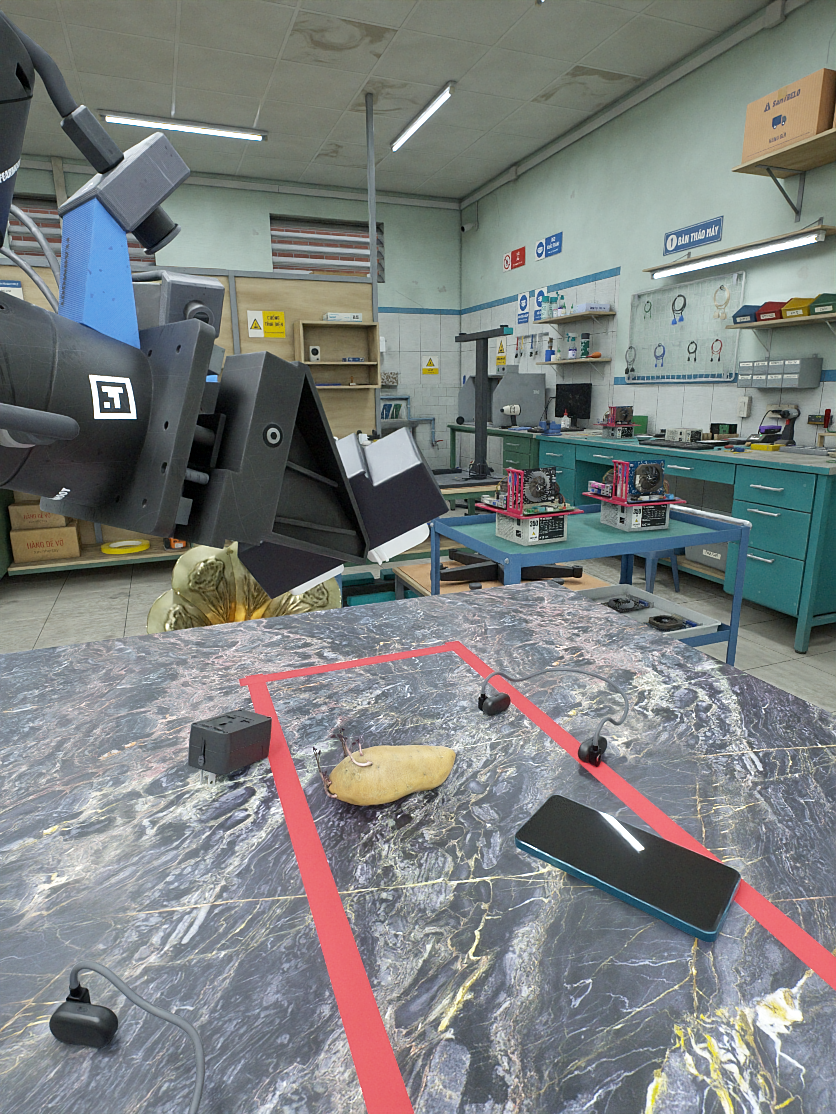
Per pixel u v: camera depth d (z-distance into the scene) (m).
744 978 0.416
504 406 5.661
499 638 0.986
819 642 3.052
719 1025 0.386
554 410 5.809
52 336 0.201
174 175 0.230
